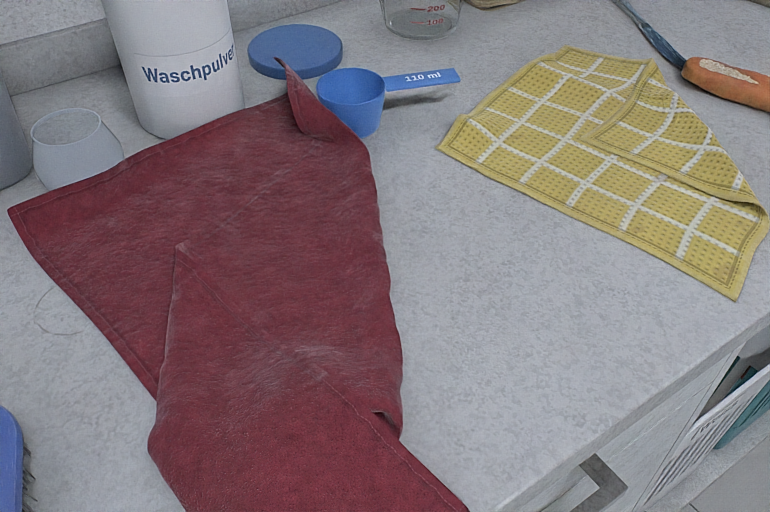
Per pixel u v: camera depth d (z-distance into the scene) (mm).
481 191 578
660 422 603
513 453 404
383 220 551
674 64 731
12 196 570
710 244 531
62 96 681
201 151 611
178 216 550
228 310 471
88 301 485
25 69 671
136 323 471
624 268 514
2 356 453
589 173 595
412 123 650
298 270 505
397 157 612
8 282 501
